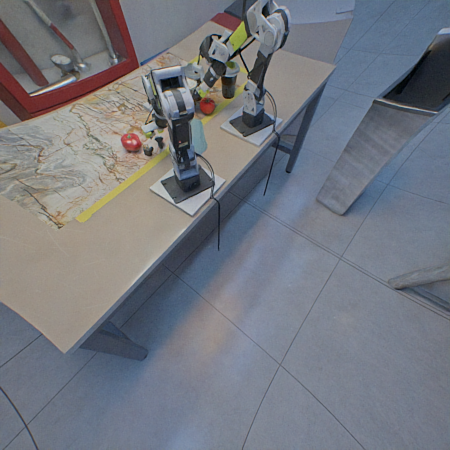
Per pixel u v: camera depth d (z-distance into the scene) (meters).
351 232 1.740
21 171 0.987
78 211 0.897
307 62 1.446
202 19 2.248
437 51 1.201
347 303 1.481
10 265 0.791
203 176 0.963
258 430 1.188
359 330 1.407
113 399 1.242
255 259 1.620
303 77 1.377
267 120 1.150
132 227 0.865
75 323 0.701
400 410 1.263
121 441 1.181
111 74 1.570
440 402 1.296
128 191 0.951
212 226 1.754
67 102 1.469
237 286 1.521
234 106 1.248
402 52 2.851
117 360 1.317
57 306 0.725
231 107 1.244
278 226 1.760
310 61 1.450
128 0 1.768
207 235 1.714
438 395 1.306
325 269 1.590
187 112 0.638
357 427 1.219
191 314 1.432
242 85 1.343
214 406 1.222
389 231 1.747
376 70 2.759
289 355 1.332
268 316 1.432
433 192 1.924
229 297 1.485
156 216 0.891
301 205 1.862
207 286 1.520
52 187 0.952
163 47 2.058
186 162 0.813
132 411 1.219
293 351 1.342
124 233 0.851
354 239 1.710
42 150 1.051
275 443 1.174
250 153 1.072
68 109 1.194
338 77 2.750
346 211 1.835
